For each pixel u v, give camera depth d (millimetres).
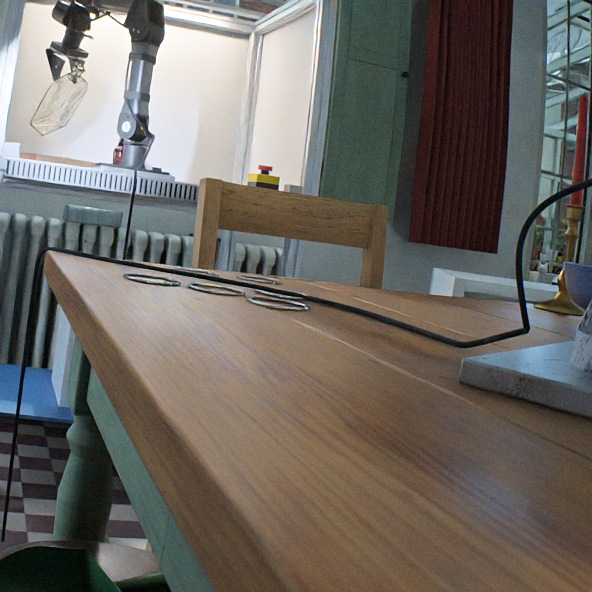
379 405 295
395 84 2648
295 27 2071
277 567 143
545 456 223
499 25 2595
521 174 2842
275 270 2538
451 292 1320
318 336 471
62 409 1870
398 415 279
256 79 2352
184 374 321
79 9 2037
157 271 782
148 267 780
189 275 760
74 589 606
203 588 309
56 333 2388
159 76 2350
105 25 2323
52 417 1789
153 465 259
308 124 1821
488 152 2584
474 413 287
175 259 2435
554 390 299
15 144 1705
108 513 764
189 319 481
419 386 339
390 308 695
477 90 2568
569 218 866
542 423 271
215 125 2380
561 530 157
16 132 2298
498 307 837
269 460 214
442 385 344
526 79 2834
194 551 197
